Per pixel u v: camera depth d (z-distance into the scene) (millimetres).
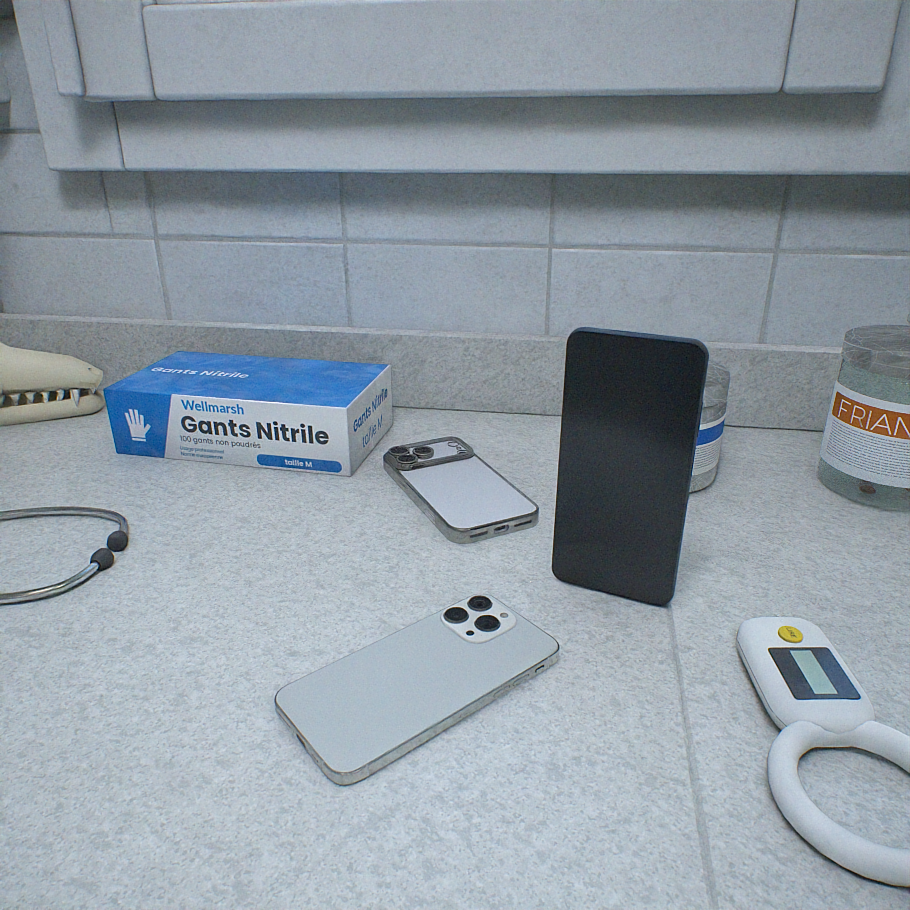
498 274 711
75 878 295
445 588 476
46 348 818
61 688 394
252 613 453
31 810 325
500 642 414
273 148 674
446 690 380
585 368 420
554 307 714
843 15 544
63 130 701
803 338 686
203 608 458
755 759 348
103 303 796
